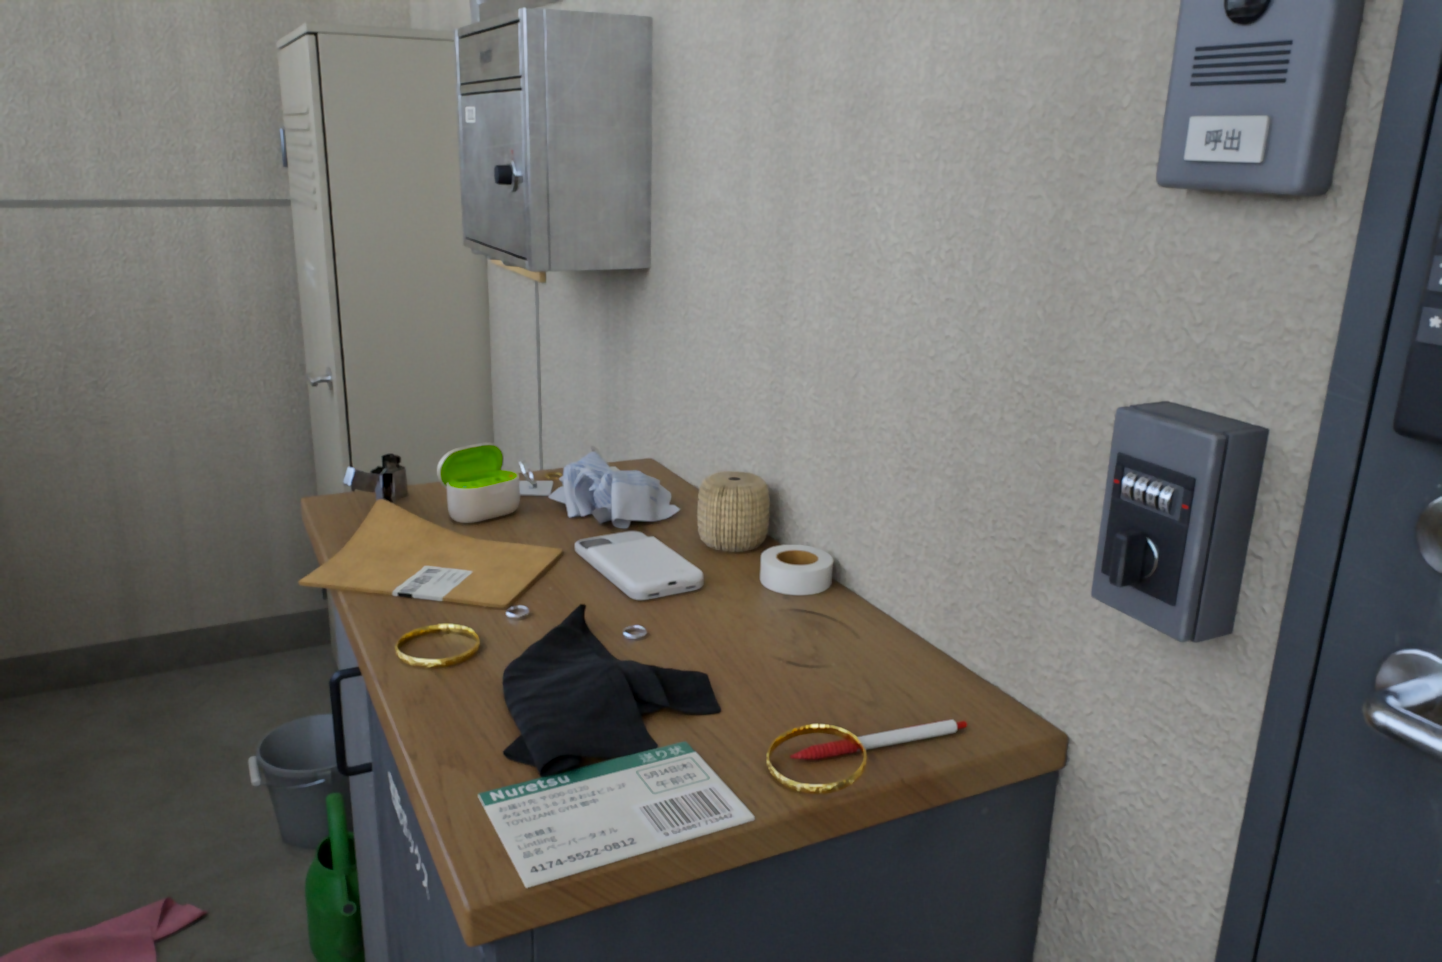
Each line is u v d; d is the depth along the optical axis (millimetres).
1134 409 659
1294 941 637
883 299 945
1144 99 674
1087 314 736
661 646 915
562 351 1752
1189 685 694
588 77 1289
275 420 2565
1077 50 717
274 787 1910
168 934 1757
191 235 2379
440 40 1957
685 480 1362
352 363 2045
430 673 860
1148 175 677
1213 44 595
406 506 1241
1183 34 612
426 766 734
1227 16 582
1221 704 673
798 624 963
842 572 1057
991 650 867
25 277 2263
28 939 1747
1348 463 574
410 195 2008
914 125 879
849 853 732
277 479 2605
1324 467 586
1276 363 613
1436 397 508
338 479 2166
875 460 984
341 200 1957
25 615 2442
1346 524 582
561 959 648
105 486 2442
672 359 1364
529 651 871
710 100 1193
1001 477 833
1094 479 747
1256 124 574
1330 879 611
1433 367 508
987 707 829
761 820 685
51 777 2180
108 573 2495
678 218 1301
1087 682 775
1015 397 809
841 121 972
